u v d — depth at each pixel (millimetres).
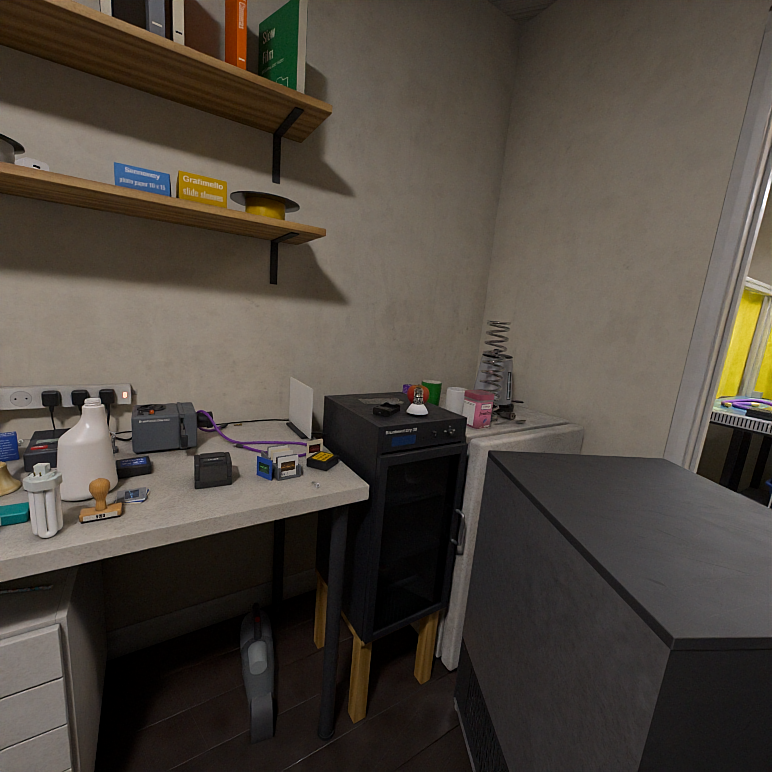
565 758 615
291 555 1526
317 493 846
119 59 861
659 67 1177
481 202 1674
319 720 1098
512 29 1573
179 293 1129
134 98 985
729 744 480
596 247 1358
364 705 1104
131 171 859
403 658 1319
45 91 897
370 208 1399
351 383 1510
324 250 1339
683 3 1120
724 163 1052
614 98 1291
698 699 460
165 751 992
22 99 880
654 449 1222
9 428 987
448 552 1122
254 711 1043
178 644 1299
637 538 641
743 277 1070
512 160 1655
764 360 2090
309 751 1019
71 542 615
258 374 1305
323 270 1352
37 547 596
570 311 1449
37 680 666
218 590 1389
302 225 1037
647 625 473
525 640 764
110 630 1219
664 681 449
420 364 1679
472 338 1817
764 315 2042
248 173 1161
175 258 1105
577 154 1407
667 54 1158
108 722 1047
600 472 927
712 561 593
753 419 1501
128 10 944
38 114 899
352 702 1098
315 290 1351
